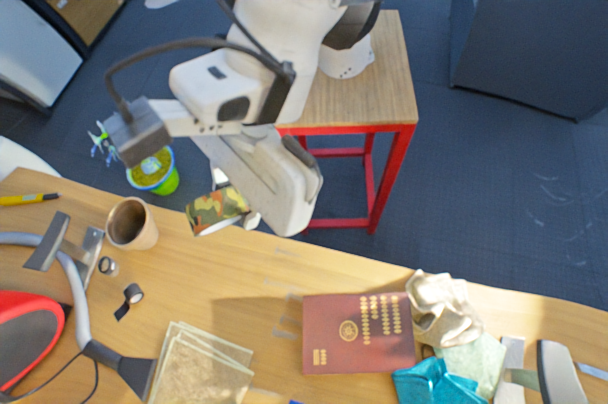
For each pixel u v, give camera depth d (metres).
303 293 0.703
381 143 1.906
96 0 2.352
